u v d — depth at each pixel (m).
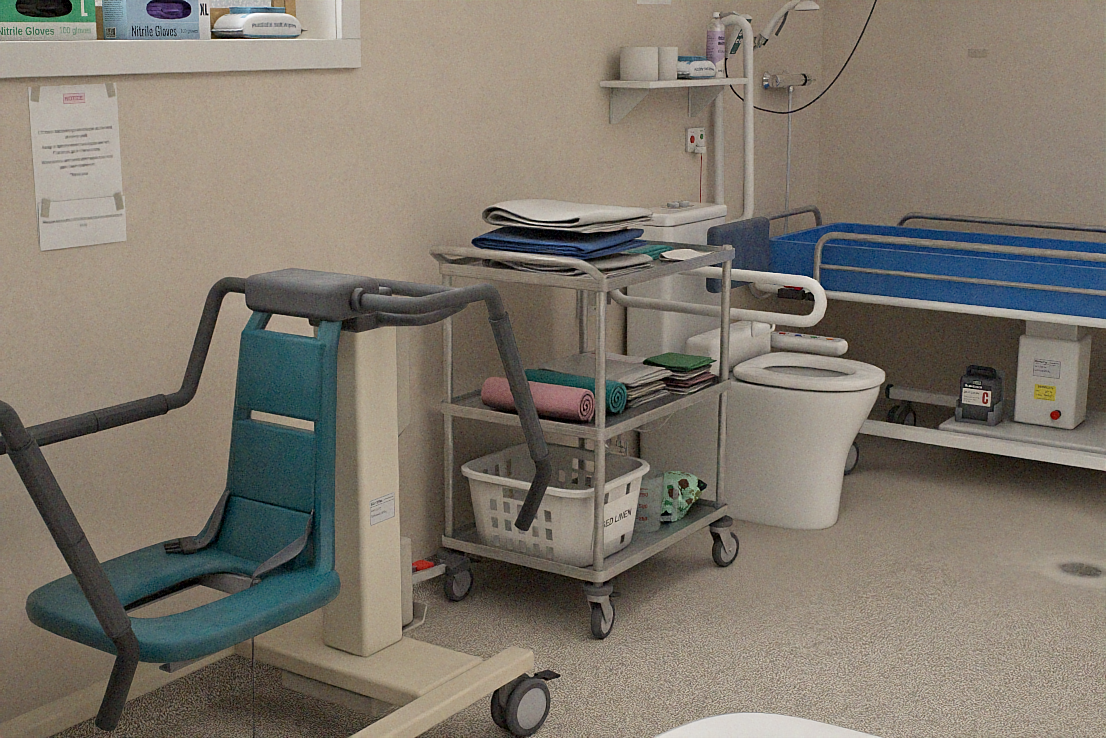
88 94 2.888
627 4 4.473
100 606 2.198
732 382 4.471
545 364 3.987
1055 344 4.850
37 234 2.831
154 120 3.034
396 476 3.110
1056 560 4.254
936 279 4.745
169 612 3.232
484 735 3.183
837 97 5.659
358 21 3.477
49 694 2.984
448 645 3.658
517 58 4.045
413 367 3.835
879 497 4.845
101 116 2.920
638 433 4.841
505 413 3.697
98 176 2.933
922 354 5.648
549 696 3.204
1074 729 3.202
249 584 2.852
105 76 2.917
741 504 4.601
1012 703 3.332
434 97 3.772
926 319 5.615
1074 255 4.479
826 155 5.725
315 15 3.471
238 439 2.933
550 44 4.166
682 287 4.603
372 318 2.976
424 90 3.736
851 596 3.983
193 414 3.222
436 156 3.808
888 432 5.001
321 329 2.826
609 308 4.598
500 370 4.157
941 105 5.440
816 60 5.626
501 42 3.976
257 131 3.278
